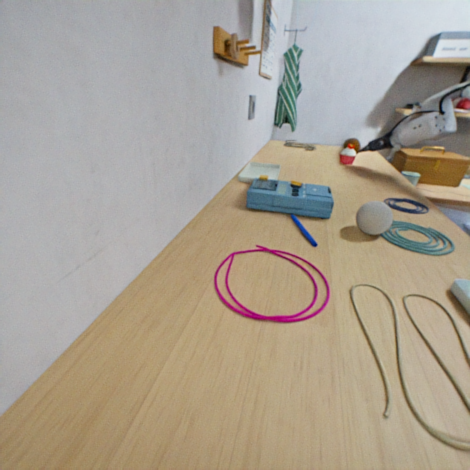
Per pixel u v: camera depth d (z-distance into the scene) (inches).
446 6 53.14
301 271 16.36
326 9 58.18
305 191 24.24
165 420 8.73
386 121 65.22
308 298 14.24
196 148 20.79
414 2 54.08
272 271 16.24
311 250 18.58
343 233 21.07
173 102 16.12
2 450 7.90
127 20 11.26
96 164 10.94
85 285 11.51
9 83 7.36
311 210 22.95
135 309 13.00
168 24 14.21
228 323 12.49
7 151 7.59
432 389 10.07
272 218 22.95
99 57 10.16
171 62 15.13
